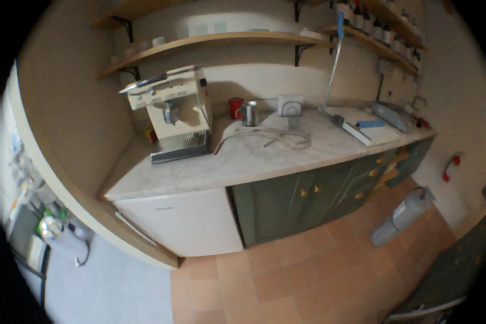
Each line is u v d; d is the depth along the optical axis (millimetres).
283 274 849
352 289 629
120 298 494
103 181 429
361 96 958
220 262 944
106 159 469
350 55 719
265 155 525
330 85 553
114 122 537
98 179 398
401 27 374
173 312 558
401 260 636
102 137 445
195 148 502
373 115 915
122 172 479
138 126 743
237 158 518
